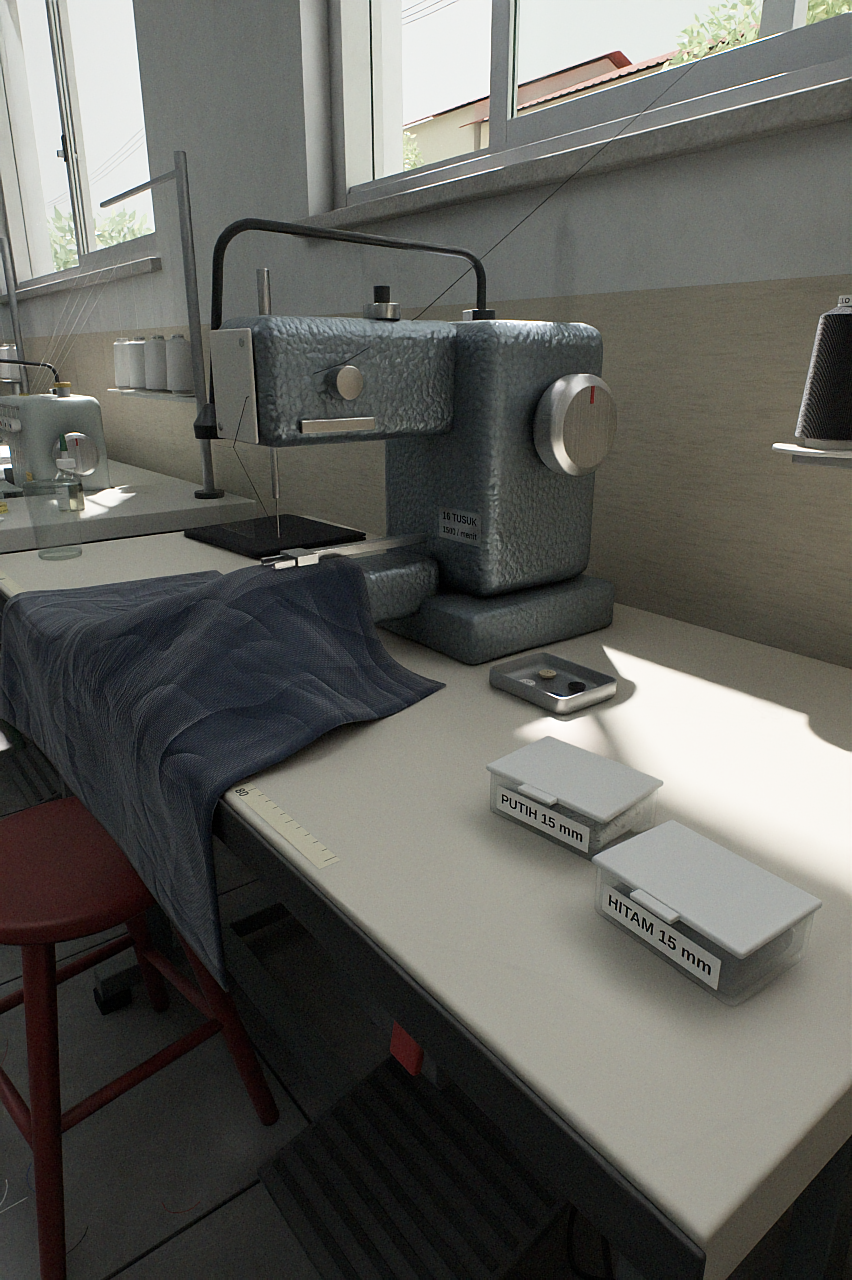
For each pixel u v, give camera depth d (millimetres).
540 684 702
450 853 466
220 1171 1088
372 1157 1000
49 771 1964
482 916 414
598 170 901
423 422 718
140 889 938
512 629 762
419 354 696
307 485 1572
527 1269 971
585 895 430
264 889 1667
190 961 1057
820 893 431
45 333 2751
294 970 1446
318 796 527
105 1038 1301
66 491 1475
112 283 2170
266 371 620
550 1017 350
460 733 615
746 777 550
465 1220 921
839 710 655
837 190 727
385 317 679
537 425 719
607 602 840
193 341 1559
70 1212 1036
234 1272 968
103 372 2368
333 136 1369
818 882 440
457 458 744
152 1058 1028
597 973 375
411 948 391
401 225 1202
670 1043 337
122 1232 1012
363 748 592
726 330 836
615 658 769
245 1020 1337
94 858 1001
